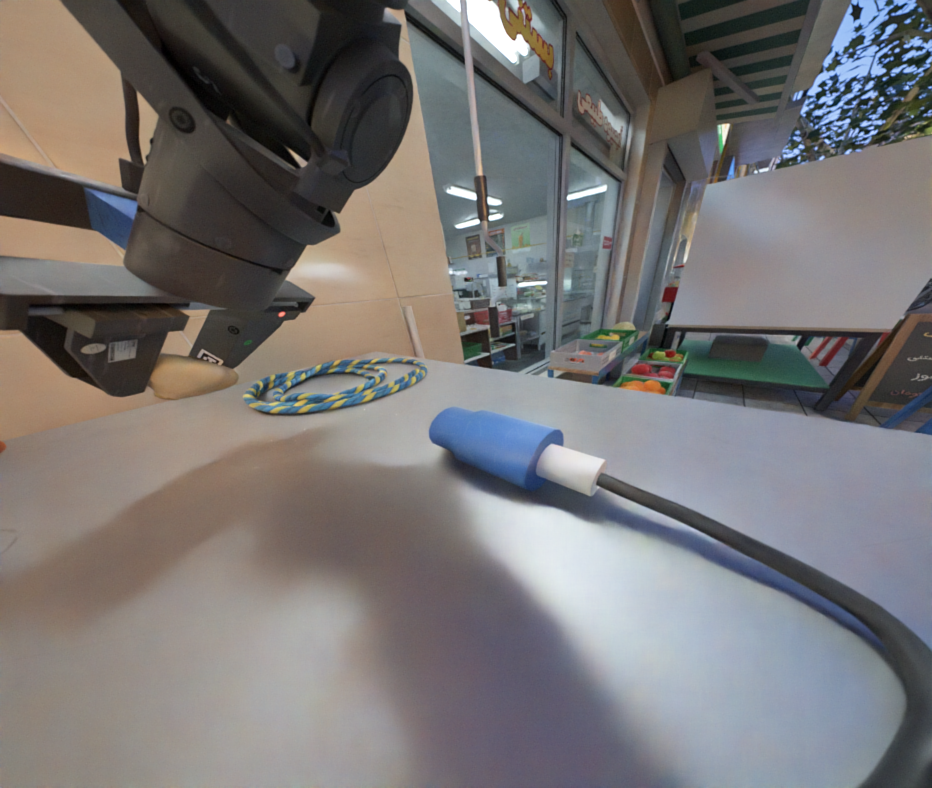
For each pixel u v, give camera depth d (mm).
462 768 71
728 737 72
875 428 196
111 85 315
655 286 3076
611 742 73
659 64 1483
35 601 121
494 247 695
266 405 300
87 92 305
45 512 176
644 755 70
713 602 102
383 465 198
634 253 2074
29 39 275
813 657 85
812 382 1840
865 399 1644
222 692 88
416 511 154
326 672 91
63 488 200
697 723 75
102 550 144
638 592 107
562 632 96
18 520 171
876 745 69
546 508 149
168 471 211
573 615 101
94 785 72
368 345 646
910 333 1488
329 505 164
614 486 134
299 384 403
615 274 2113
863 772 66
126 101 127
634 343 1677
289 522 153
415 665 91
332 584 118
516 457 145
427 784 69
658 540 127
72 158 309
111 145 325
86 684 92
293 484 185
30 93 282
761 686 80
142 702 87
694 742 72
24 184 107
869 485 148
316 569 125
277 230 124
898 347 1523
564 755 71
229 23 78
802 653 87
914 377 1521
